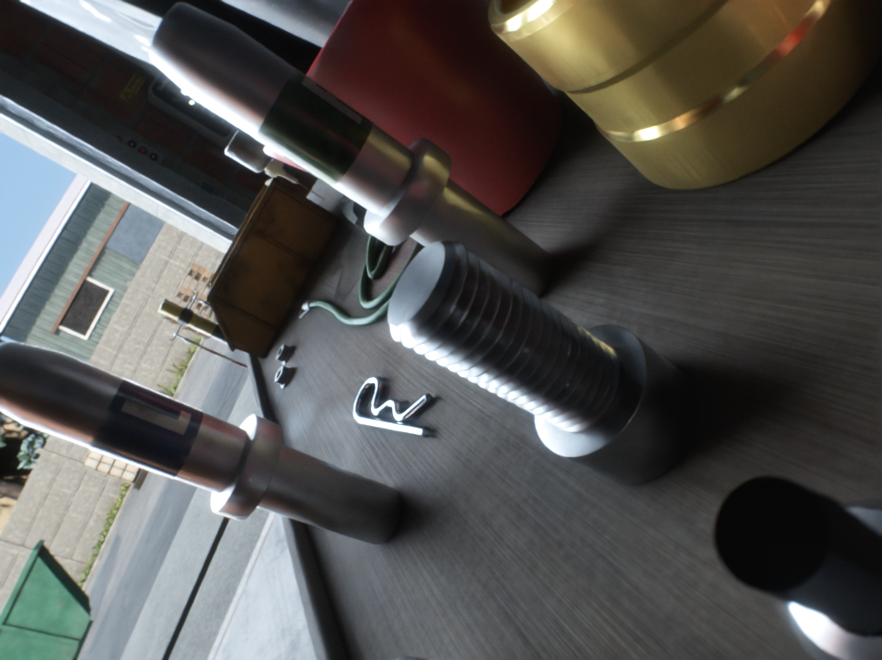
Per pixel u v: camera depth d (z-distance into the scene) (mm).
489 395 172
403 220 144
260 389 426
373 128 140
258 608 2415
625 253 149
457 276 83
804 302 98
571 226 177
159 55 117
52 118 1846
